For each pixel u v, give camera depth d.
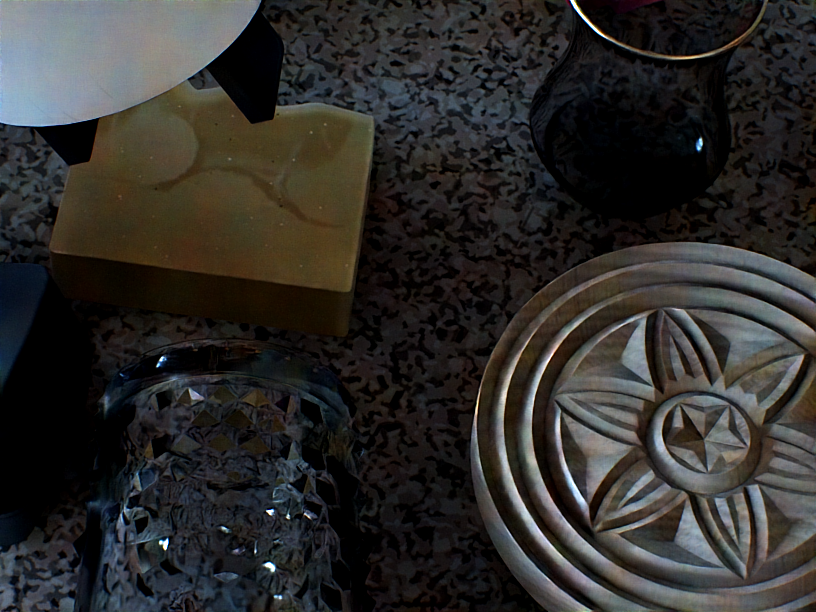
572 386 0.620
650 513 0.602
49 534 0.657
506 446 0.608
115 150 0.696
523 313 0.630
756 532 0.602
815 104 0.754
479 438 0.609
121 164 0.694
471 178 0.730
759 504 0.604
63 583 0.650
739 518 0.602
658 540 0.598
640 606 0.586
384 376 0.691
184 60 0.425
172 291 0.687
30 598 0.647
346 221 0.688
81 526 0.659
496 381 0.622
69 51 0.417
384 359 0.694
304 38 0.755
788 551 0.596
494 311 0.705
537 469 0.604
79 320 0.694
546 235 0.721
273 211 0.689
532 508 0.601
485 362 0.696
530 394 0.617
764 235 0.726
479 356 0.697
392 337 0.698
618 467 0.607
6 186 0.717
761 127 0.748
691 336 0.631
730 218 0.729
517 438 0.613
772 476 0.608
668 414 0.615
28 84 0.424
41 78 0.422
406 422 0.684
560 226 0.723
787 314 0.634
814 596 0.592
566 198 0.729
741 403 0.622
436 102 0.745
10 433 0.615
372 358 0.694
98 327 0.693
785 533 0.601
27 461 0.628
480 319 0.704
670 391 0.622
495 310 0.706
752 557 0.597
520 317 0.630
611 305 0.632
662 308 0.636
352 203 0.692
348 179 0.696
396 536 0.664
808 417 0.620
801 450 0.612
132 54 0.419
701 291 0.637
